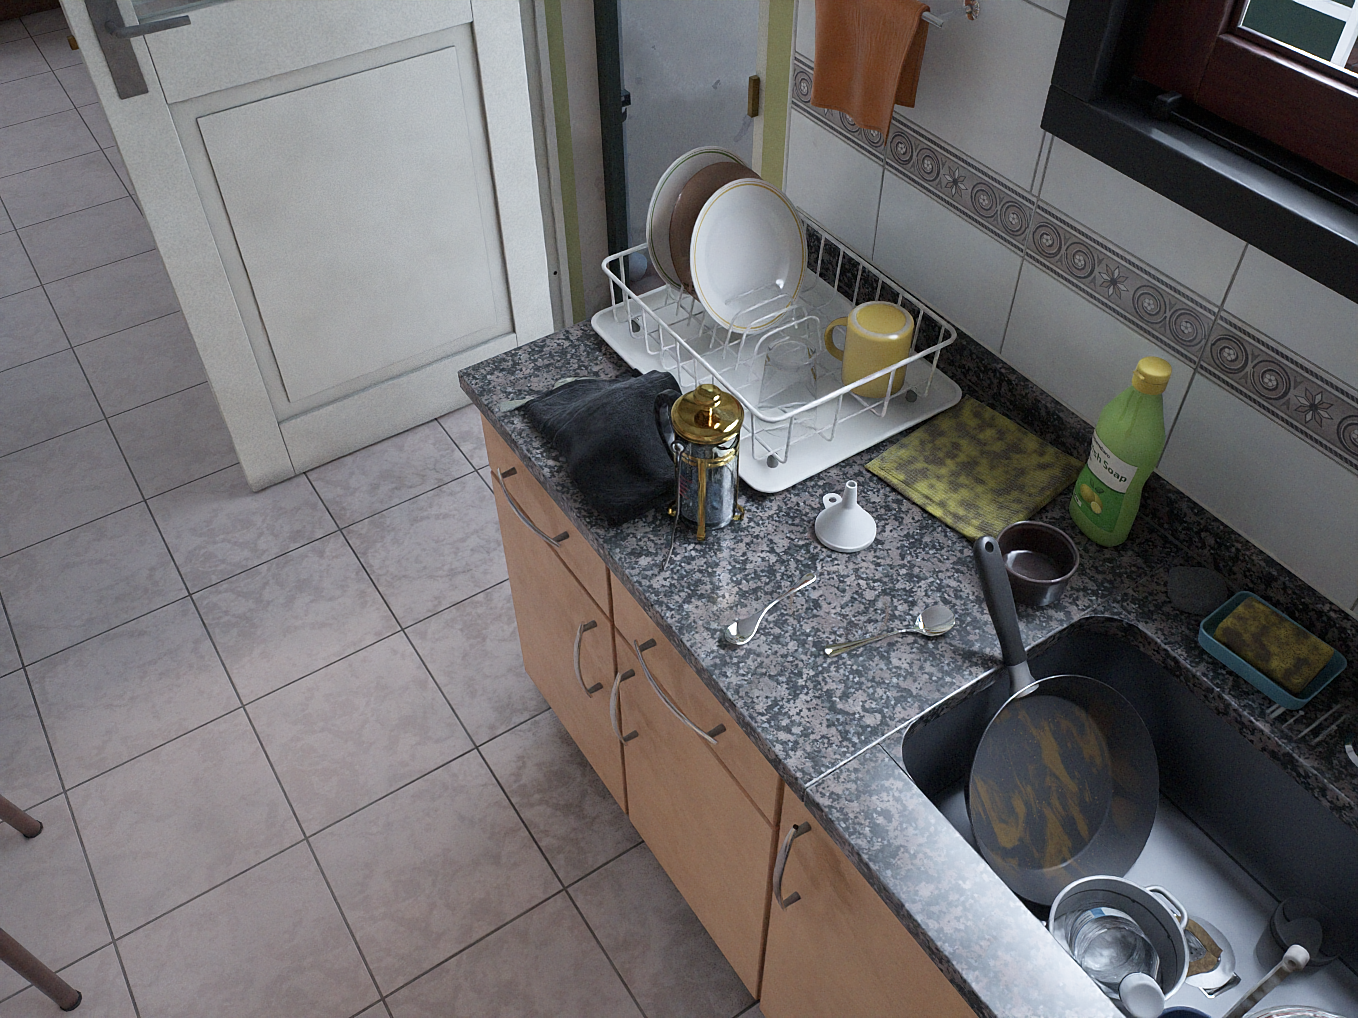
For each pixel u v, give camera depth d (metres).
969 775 1.177
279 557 2.468
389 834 2.018
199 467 2.662
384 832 2.021
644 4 2.705
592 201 2.718
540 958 1.864
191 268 2.186
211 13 1.933
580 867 1.972
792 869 1.287
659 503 1.364
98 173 3.572
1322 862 1.148
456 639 2.311
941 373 1.501
